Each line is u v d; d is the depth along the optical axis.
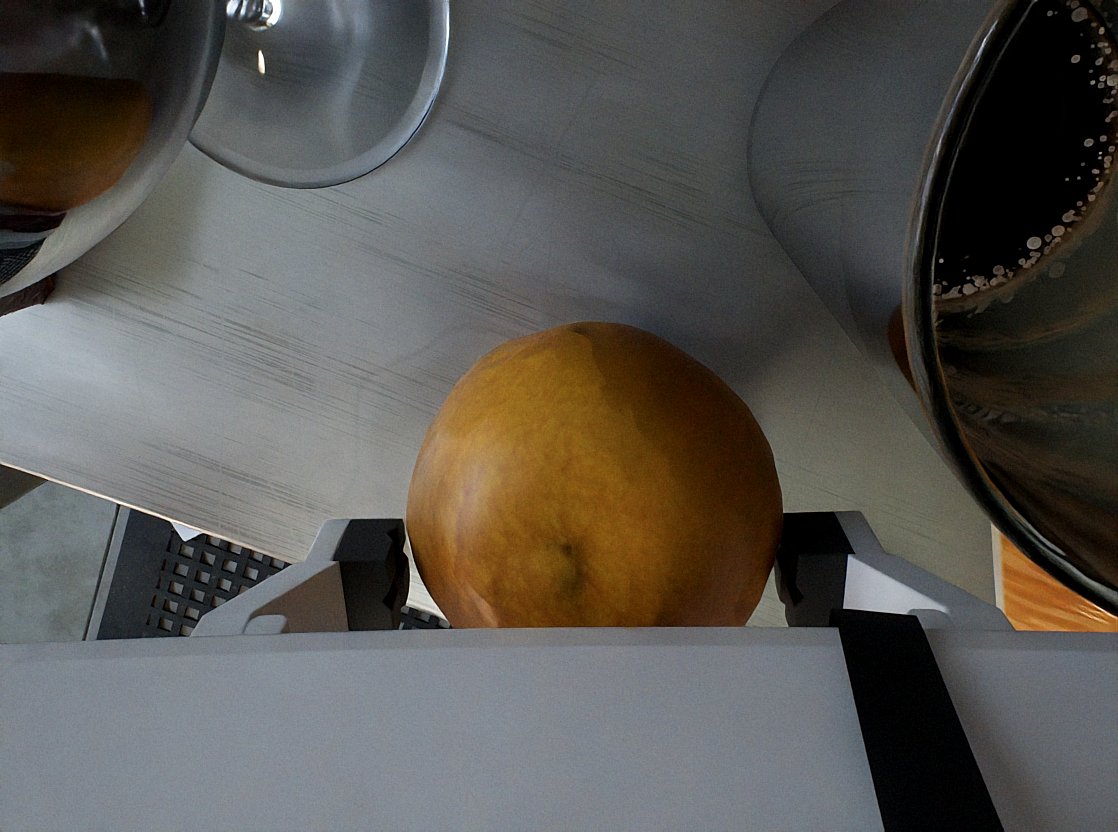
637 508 0.149
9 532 1.321
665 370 0.160
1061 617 0.220
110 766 0.113
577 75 0.205
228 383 0.237
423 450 0.172
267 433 0.241
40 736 0.119
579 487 0.150
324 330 0.230
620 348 0.161
